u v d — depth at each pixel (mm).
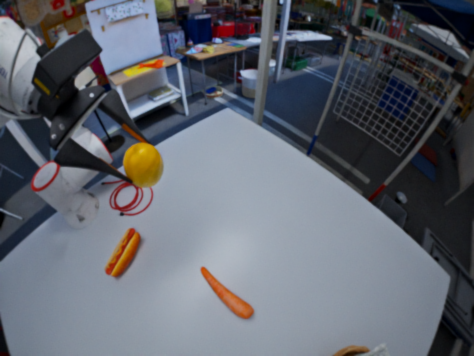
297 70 3573
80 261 450
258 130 812
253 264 474
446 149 2232
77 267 437
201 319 386
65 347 282
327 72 3677
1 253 1083
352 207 575
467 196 1564
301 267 464
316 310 391
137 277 441
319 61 3925
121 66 1754
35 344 252
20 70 110
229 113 894
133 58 1789
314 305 400
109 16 1242
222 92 2696
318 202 589
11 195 1562
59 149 173
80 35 113
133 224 537
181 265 469
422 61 3894
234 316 392
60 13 2328
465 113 1628
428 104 3500
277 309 400
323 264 465
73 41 109
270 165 686
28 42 109
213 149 736
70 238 491
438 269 397
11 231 1266
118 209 557
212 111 2444
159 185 629
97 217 545
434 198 1577
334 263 465
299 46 5160
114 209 559
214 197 602
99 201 584
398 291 387
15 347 213
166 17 3923
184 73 3350
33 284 372
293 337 354
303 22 5231
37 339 265
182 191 615
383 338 312
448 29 1142
